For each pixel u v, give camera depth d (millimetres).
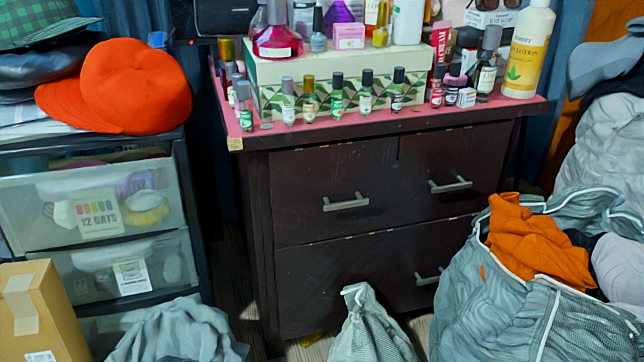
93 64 739
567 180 1128
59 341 840
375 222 929
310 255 926
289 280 946
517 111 870
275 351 1089
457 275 895
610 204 838
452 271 935
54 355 856
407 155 863
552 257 720
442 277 968
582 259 716
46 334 825
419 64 808
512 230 785
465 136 879
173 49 1121
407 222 955
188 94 832
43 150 771
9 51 829
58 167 920
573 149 1111
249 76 857
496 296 762
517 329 721
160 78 794
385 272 1017
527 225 779
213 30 815
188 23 969
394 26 806
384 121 797
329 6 873
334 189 856
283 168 800
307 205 857
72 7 828
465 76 873
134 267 955
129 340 895
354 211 898
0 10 758
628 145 963
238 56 912
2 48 786
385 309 1085
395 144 842
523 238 752
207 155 1323
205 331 846
